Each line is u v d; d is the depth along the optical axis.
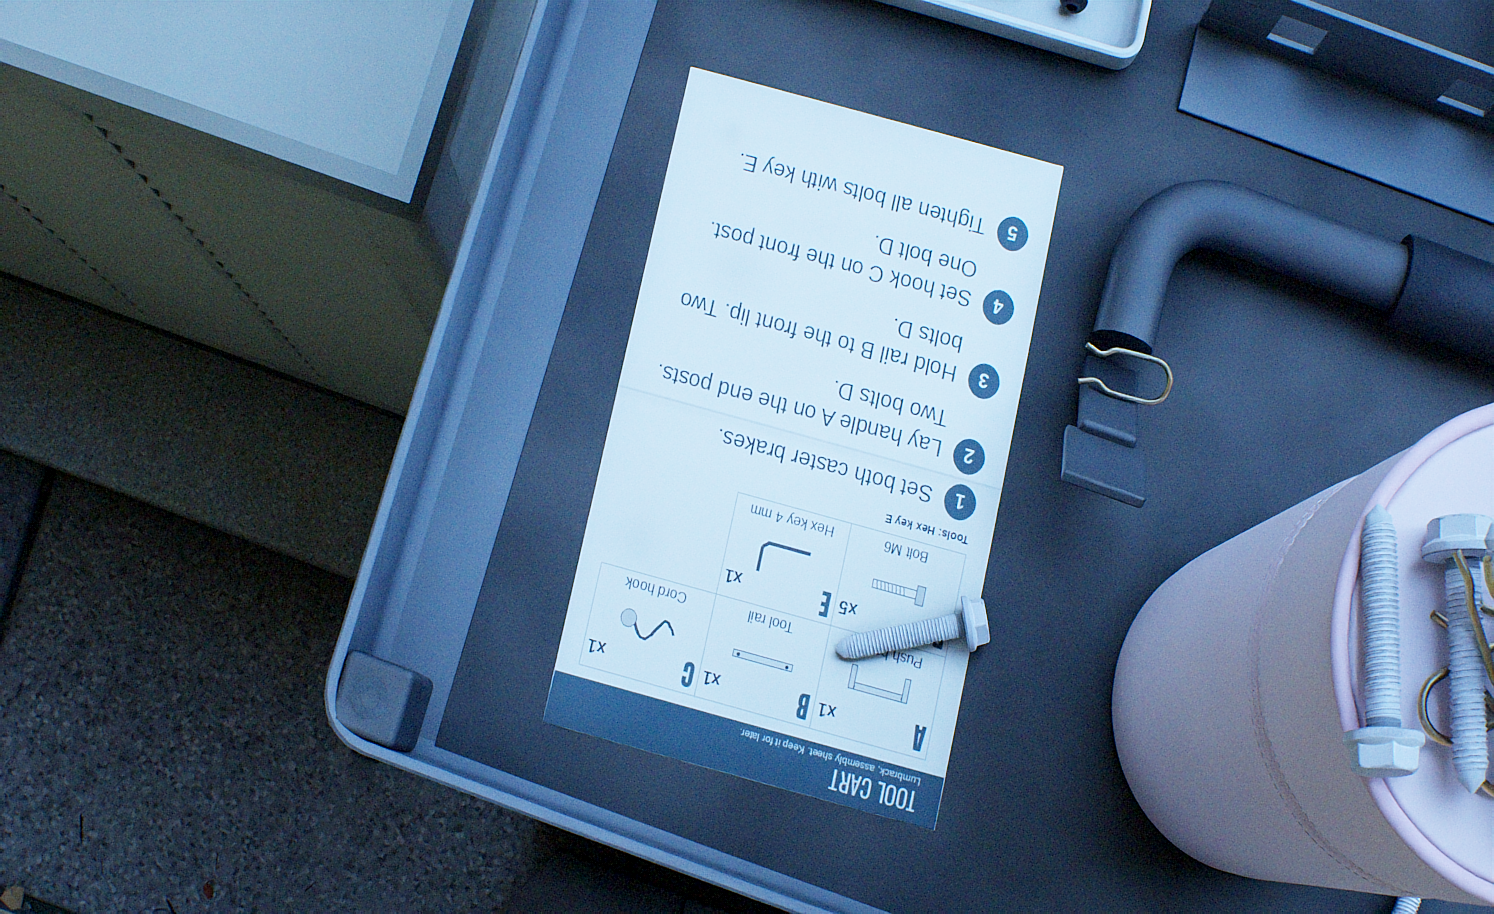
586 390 0.664
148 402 1.424
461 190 0.878
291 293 1.078
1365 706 0.400
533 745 0.646
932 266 0.671
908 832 0.643
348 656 0.609
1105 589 0.655
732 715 0.648
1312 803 0.451
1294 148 0.676
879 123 0.678
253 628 1.450
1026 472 0.661
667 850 0.626
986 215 0.673
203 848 1.426
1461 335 0.646
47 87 0.795
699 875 0.599
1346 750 0.412
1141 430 0.663
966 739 0.647
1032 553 0.656
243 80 0.772
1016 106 0.679
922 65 0.681
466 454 0.661
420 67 0.773
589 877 1.329
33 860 1.424
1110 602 0.654
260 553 1.459
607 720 0.647
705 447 0.661
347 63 0.773
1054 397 0.664
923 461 0.661
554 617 0.653
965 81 0.681
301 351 1.270
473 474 0.660
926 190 0.675
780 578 0.655
